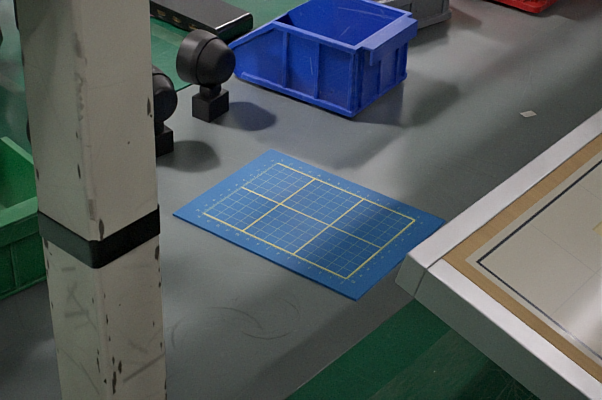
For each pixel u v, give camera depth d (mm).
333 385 753
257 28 1132
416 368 770
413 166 991
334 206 930
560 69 1163
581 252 539
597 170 589
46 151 467
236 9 1209
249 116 1056
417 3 1204
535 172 575
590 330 502
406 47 1101
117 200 474
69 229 481
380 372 765
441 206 940
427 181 972
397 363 773
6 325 793
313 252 876
